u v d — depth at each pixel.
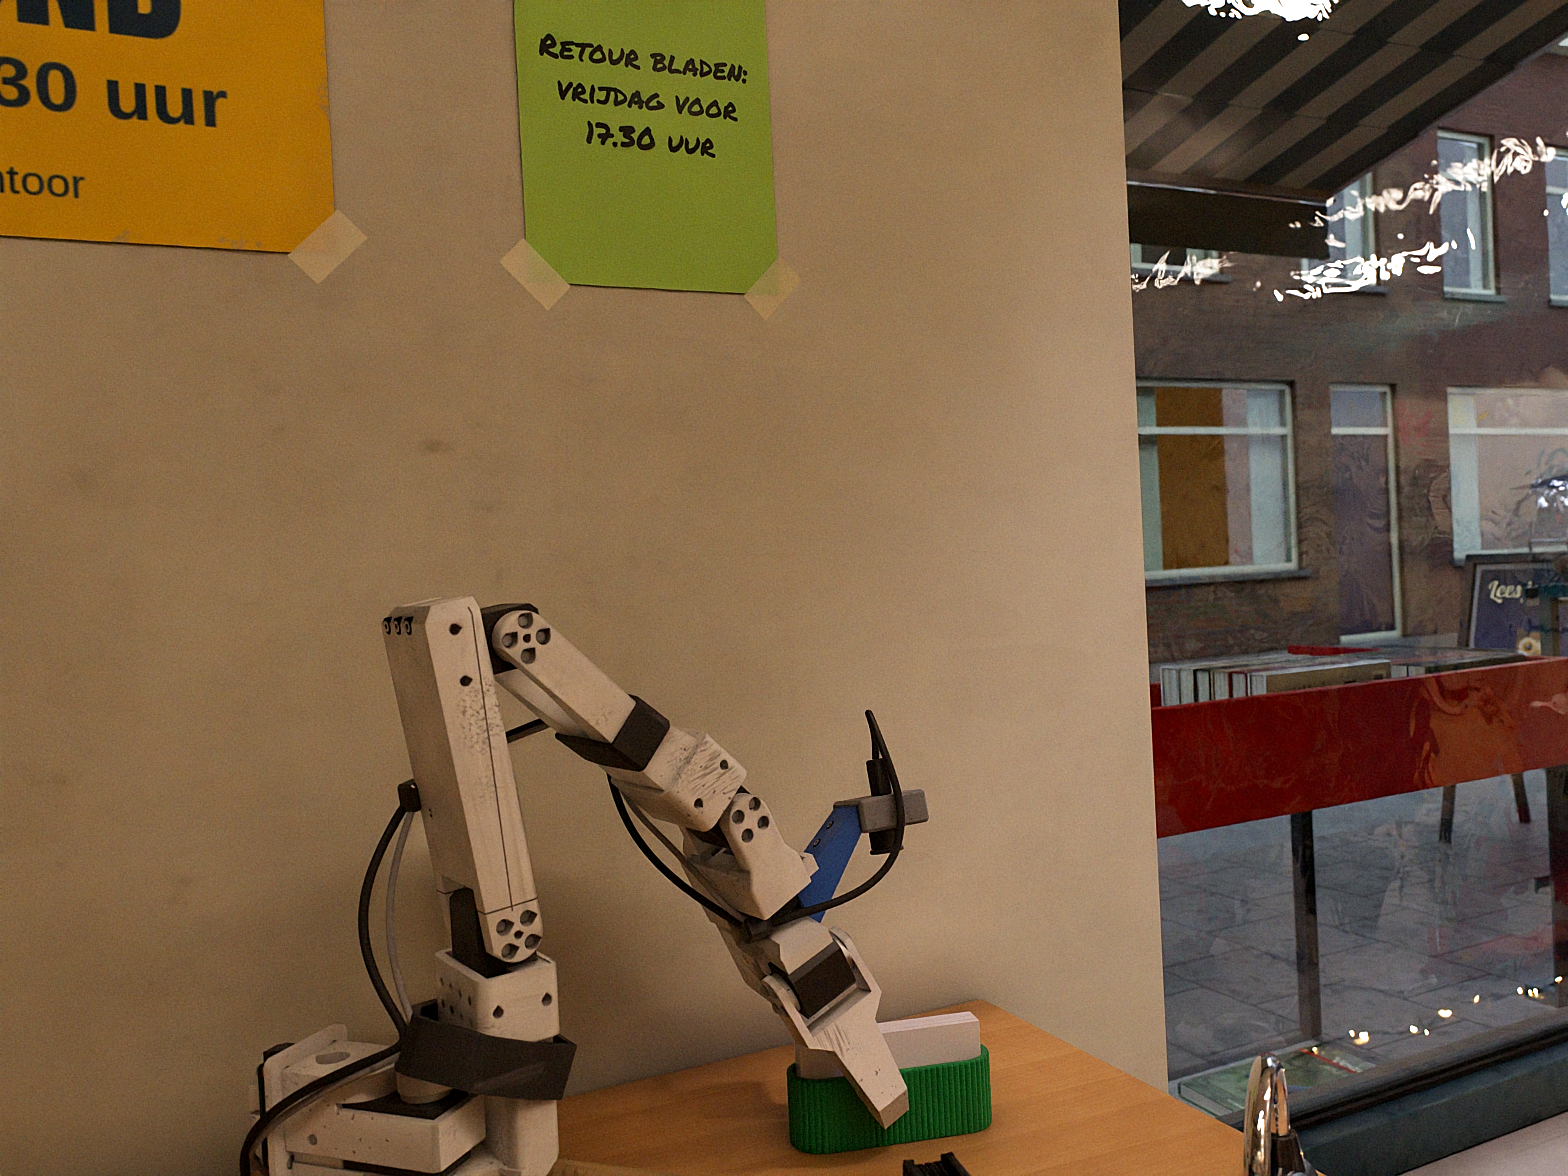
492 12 0.653
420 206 0.636
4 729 0.556
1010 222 0.796
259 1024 0.600
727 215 0.709
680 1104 0.642
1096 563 0.824
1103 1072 0.656
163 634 0.583
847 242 0.744
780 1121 0.617
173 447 0.586
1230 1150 0.565
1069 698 0.813
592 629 0.674
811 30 0.735
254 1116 0.501
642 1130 0.615
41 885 0.561
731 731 0.709
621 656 0.681
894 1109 0.572
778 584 0.722
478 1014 0.477
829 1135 0.580
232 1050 0.595
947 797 0.772
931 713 0.767
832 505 0.738
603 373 0.678
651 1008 0.686
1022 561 0.798
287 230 0.607
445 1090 0.482
